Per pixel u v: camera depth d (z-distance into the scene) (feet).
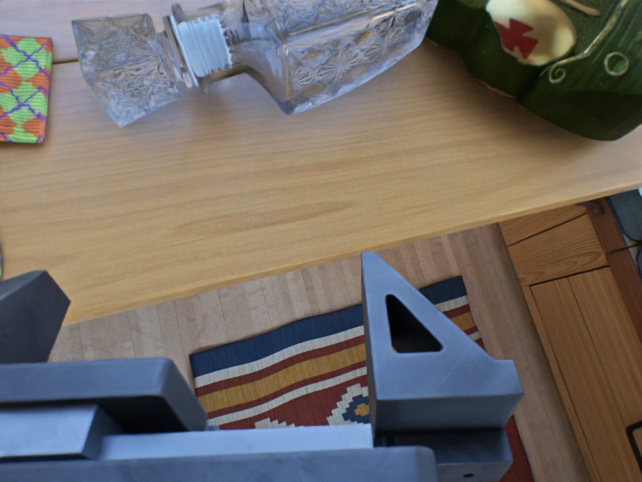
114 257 0.835
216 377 3.080
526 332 3.603
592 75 0.900
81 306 0.804
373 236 0.938
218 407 3.037
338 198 0.946
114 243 0.842
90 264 0.825
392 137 1.006
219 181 0.909
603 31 0.904
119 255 0.838
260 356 3.169
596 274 2.717
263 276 0.930
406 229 0.956
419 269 3.577
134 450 0.250
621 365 2.685
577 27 0.942
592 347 2.876
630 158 1.113
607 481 3.008
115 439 0.255
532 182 1.043
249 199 0.910
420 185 0.988
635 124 1.000
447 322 0.362
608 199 2.464
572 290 2.942
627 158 1.111
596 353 2.859
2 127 0.833
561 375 3.221
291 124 0.970
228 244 0.880
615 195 2.417
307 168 0.950
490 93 1.086
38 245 0.817
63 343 2.989
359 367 3.282
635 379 2.610
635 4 0.944
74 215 0.841
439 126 1.036
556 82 0.913
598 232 2.554
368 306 0.378
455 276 3.617
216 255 0.870
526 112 1.091
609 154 1.104
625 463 2.823
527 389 3.483
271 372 3.163
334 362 3.260
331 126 0.986
